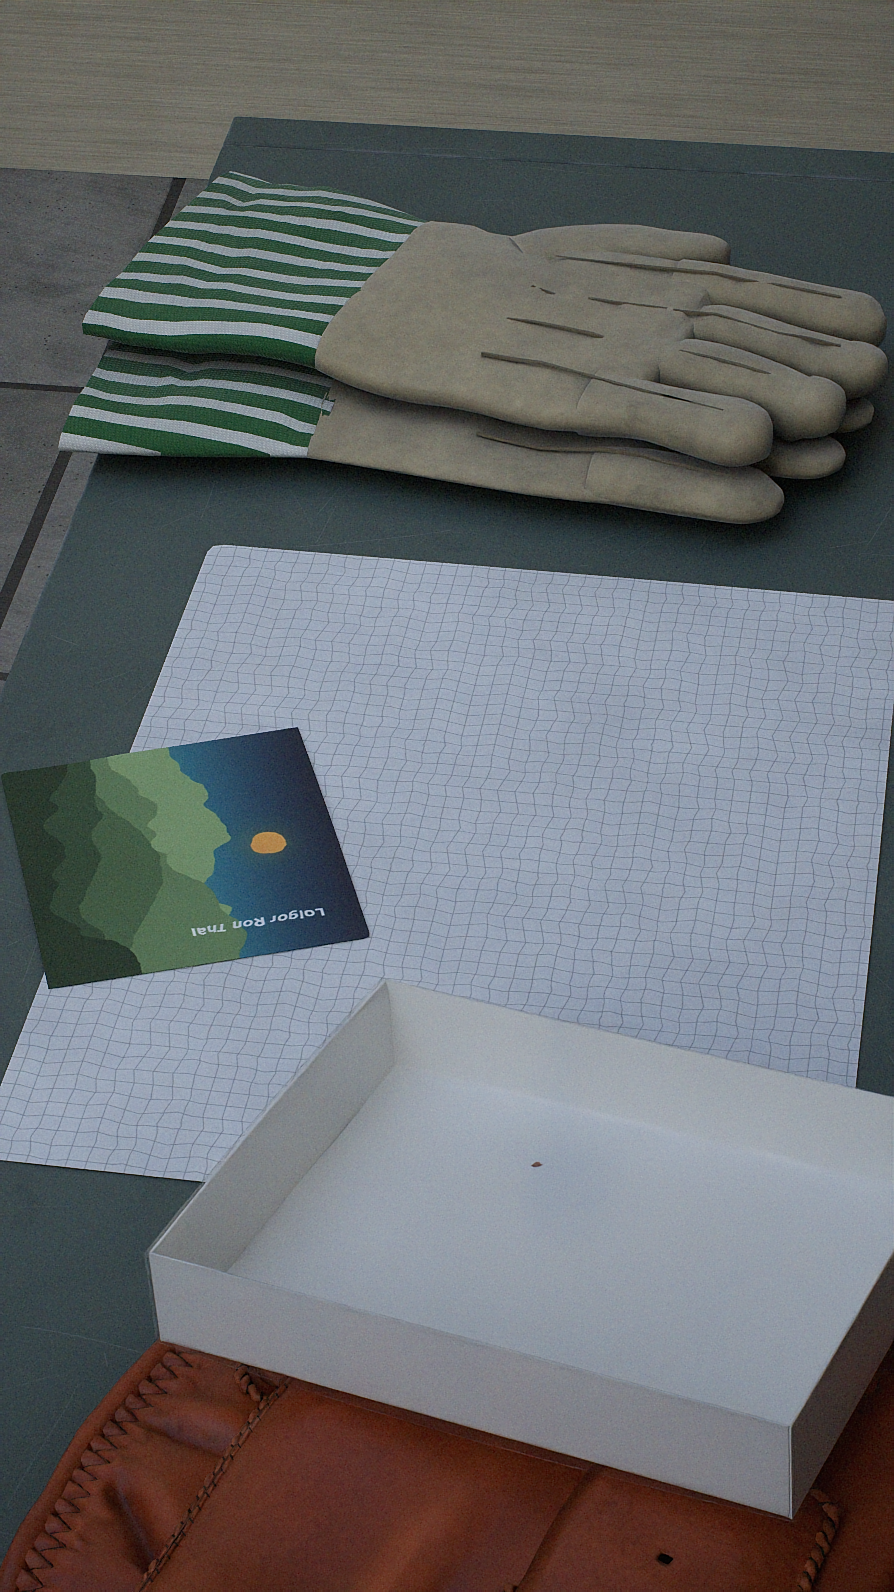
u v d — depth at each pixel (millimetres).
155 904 932
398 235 1167
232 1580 723
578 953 916
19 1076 879
